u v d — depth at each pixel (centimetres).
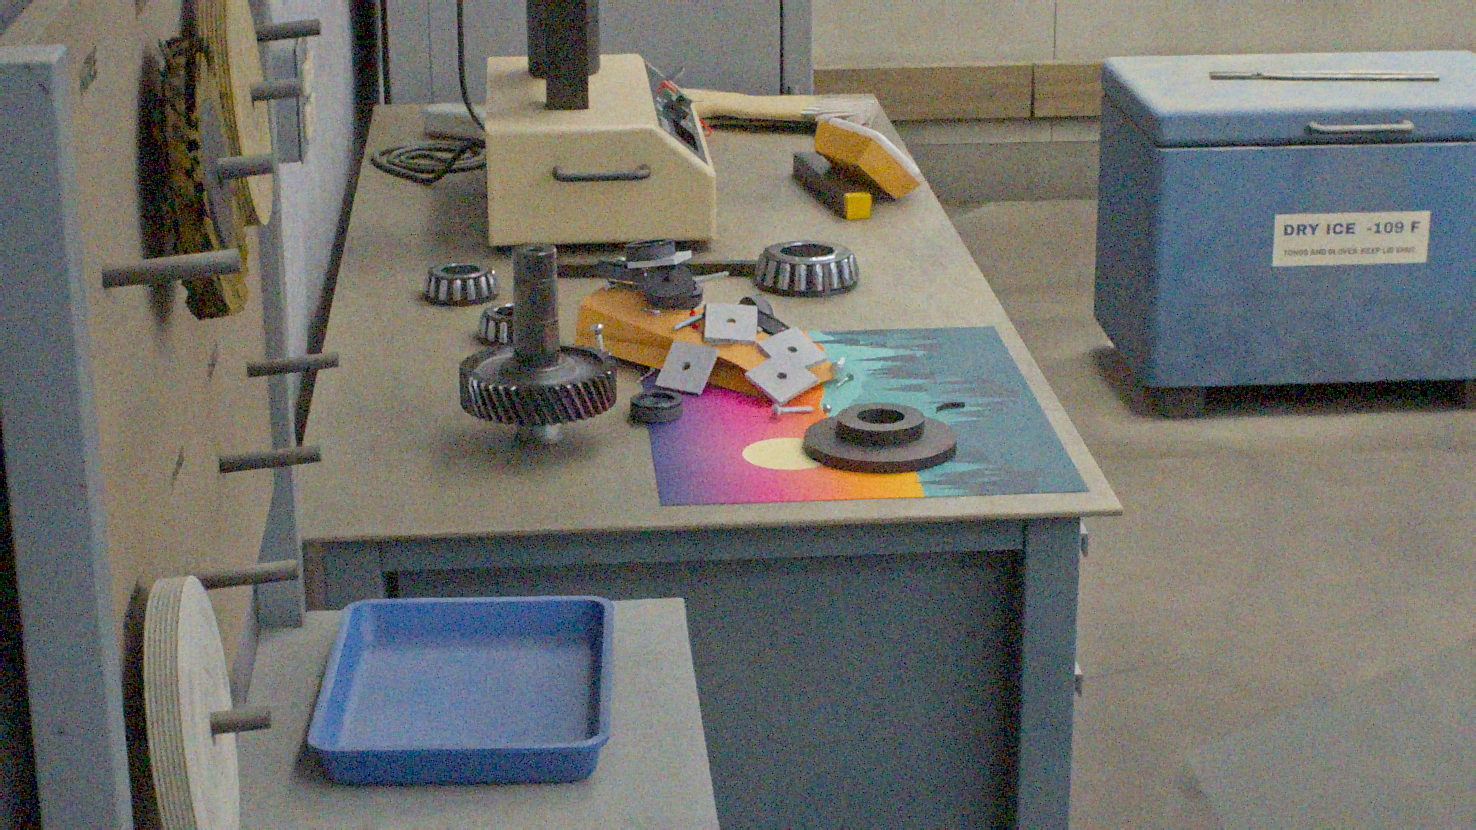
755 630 244.6
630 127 308.5
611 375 248.4
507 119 311.9
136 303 140.6
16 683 127.4
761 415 258.3
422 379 269.6
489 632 212.4
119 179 136.0
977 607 245.7
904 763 250.1
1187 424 524.4
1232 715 400.4
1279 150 509.2
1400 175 512.6
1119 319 541.4
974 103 675.4
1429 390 543.3
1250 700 405.3
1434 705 403.1
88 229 125.9
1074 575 239.7
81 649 117.4
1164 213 511.4
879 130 372.3
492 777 189.0
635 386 267.1
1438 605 439.1
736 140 367.0
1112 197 544.3
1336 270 517.7
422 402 262.8
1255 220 513.2
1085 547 247.8
